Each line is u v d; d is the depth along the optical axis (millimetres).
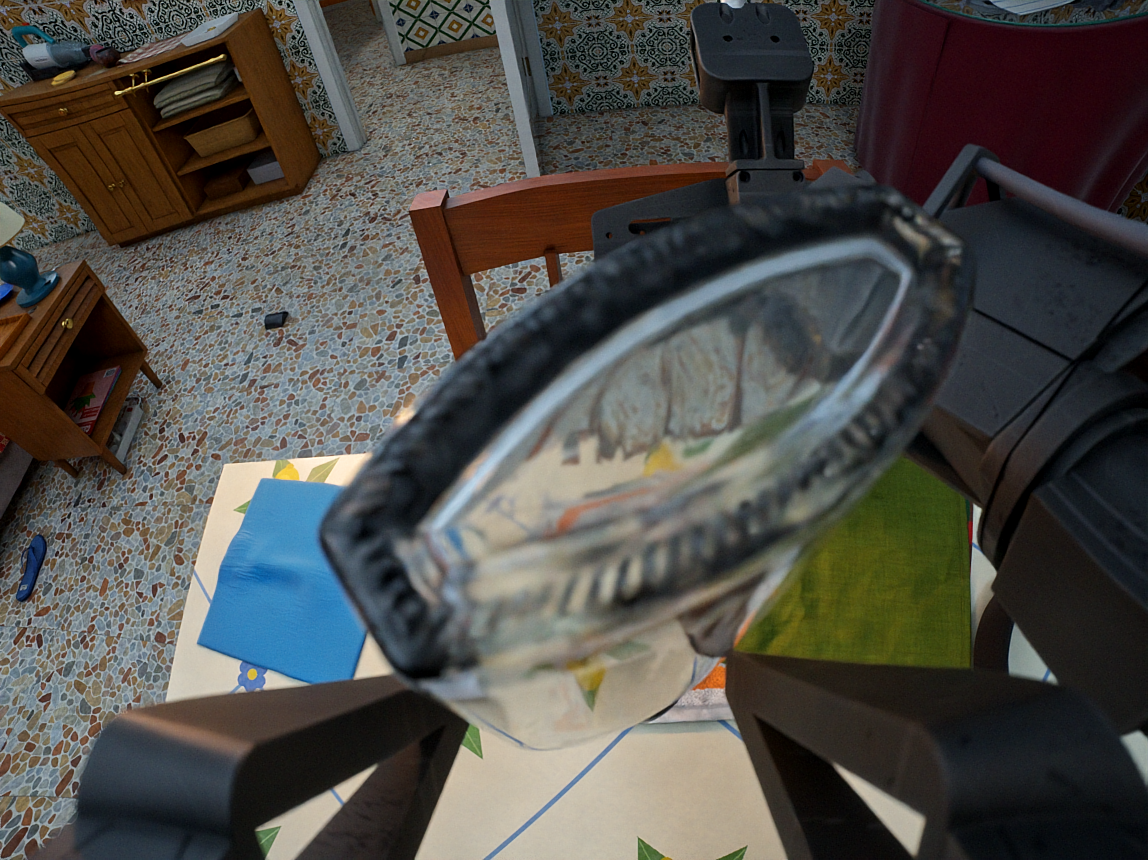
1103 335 86
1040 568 83
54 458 1574
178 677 497
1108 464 80
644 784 411
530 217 569
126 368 1734
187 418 1772
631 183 540
